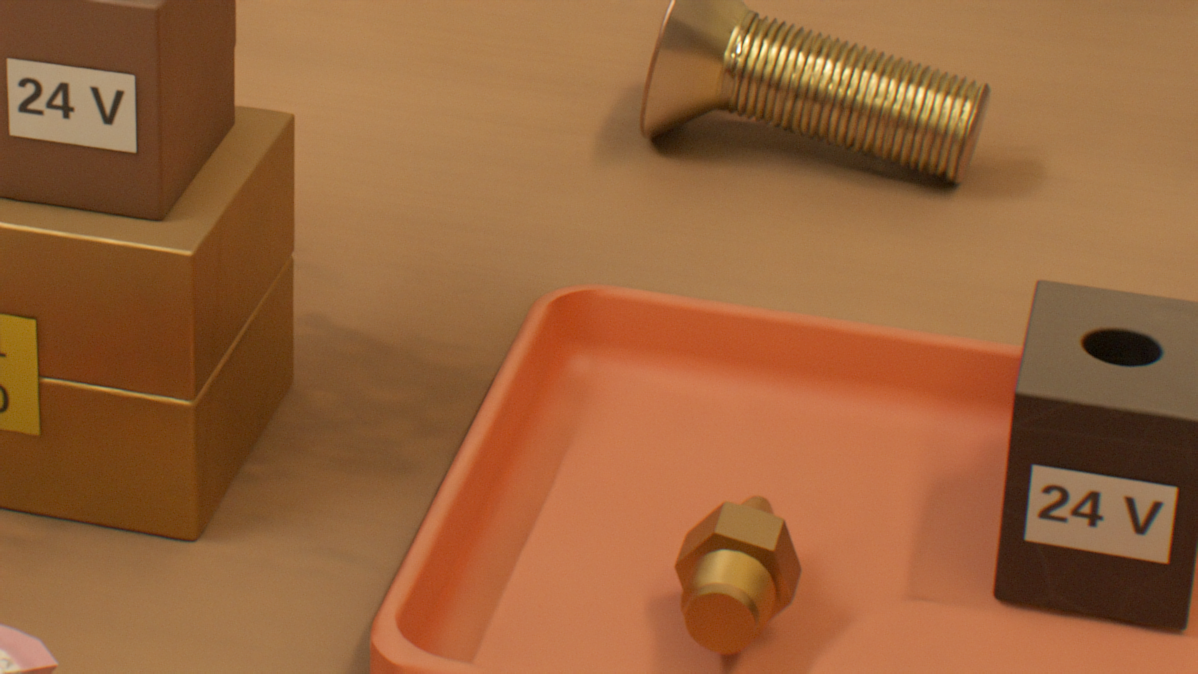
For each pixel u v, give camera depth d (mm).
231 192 385
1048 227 464
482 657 361
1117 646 364
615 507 390
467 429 412
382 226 464
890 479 396
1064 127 495
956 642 364
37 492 391
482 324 437
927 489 394
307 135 491
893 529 386
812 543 383
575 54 519
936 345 406
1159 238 461
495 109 500
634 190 475
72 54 373
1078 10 537
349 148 487
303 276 450
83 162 378
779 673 358
